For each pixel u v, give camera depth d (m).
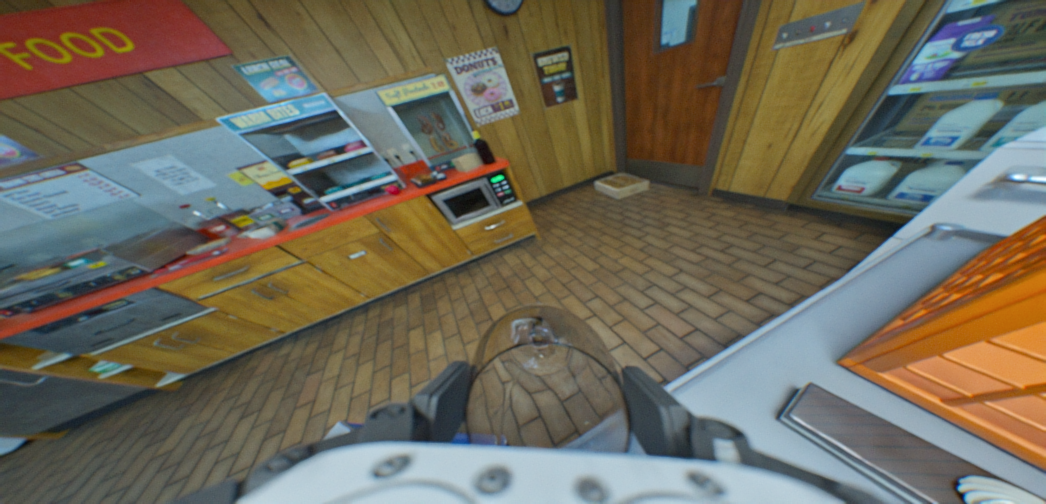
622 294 1.271
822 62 1.048
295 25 1.250
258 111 1.008
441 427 0.079
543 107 2.008
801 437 0.220
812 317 0.305
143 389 1.405
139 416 1.373
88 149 1.217
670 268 1.345
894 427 0.189
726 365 0.283
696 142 1.786
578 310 1.252
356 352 1.384
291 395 1.237
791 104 1.206
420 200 1.359
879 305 0.298
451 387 0.089
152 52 1.123
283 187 1.370
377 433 0.059
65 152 1.205
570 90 2.010
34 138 1.147
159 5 1.060
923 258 0.335
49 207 1.281
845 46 0.976
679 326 1.045
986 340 0.157
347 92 1.469
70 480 1.131
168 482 1.010
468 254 1.738
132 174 1.332
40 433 1.340
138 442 1.221
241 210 1.502
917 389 0.211
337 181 1.679
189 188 1.454
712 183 1.808
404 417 0.066
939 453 0.173
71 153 1.204
